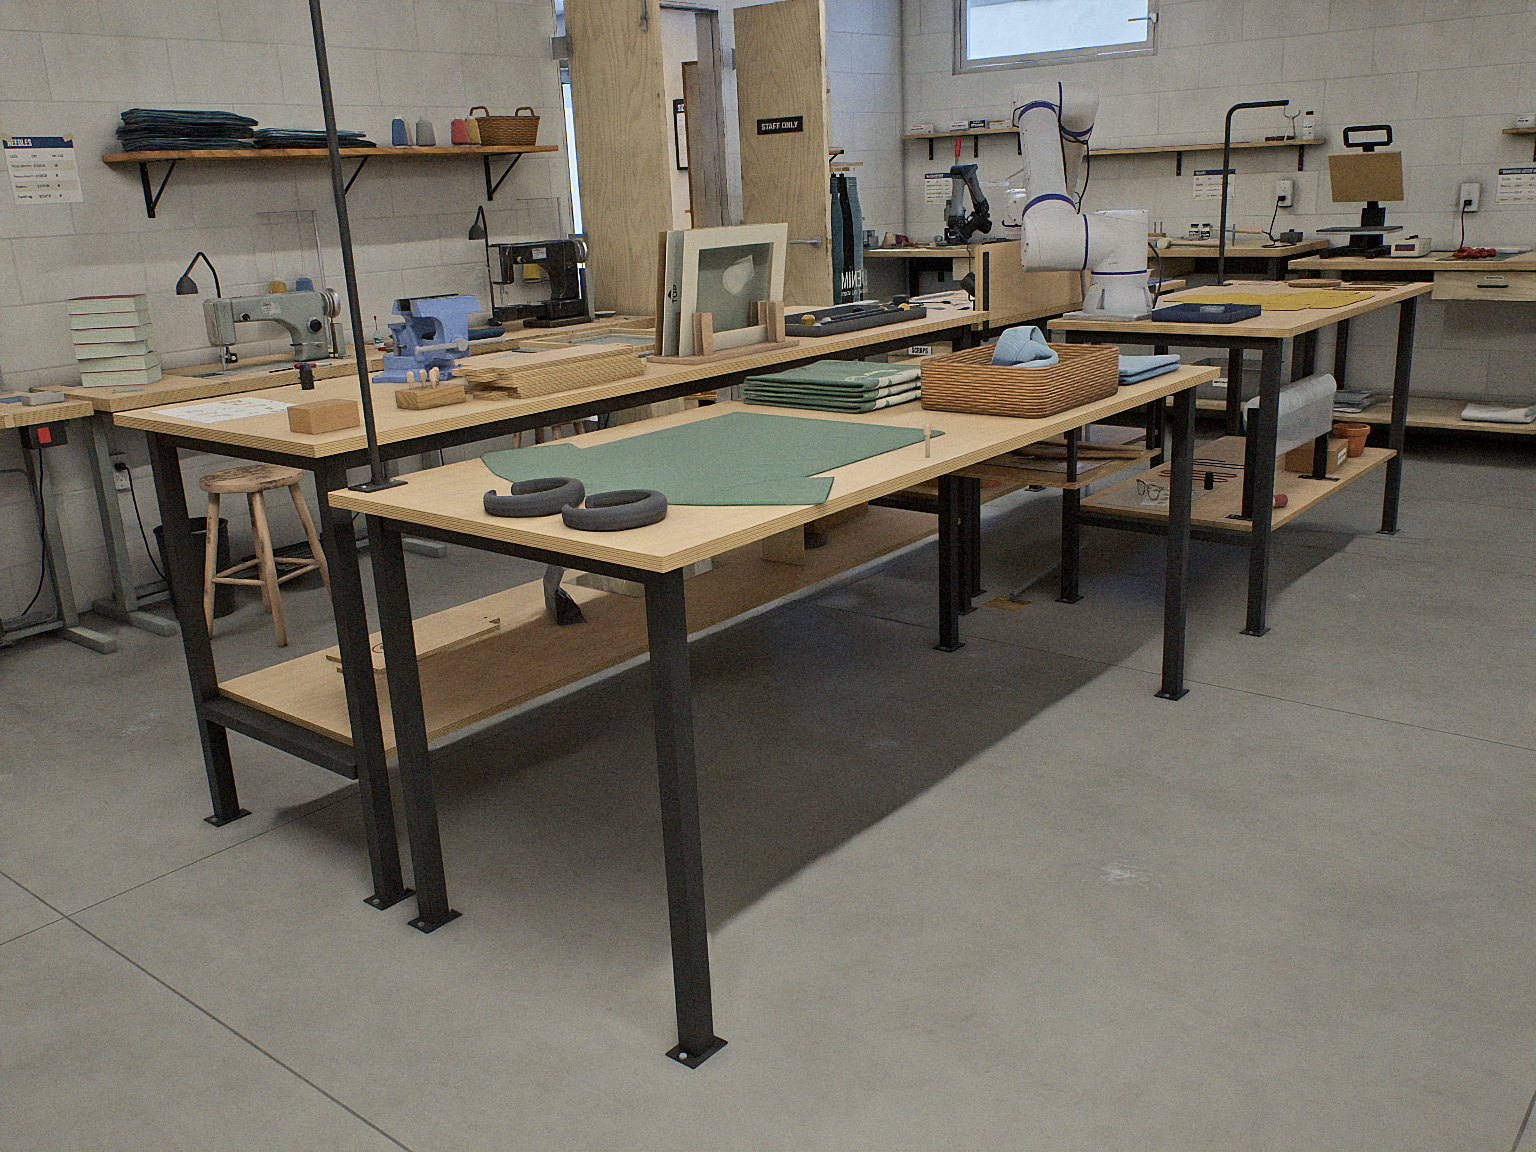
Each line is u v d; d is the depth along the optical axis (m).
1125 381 2.942
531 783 3.041
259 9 4.664
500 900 2.544
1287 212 6.468
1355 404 5.981
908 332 3.543
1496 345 6.039
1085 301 3.905
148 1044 2.155
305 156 4.649
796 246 6.453
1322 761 2.967
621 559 1.817
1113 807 2.800
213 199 4.638
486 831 2.822
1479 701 3.250
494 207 5.561
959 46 7.377
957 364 2.684
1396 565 4.347
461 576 4.716
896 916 2.426
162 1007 2.253
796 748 3.162
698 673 3.676
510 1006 2.211
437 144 5.303
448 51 5.279
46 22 4.148
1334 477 4.273
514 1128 1.923
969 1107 1.923
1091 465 3.044
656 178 5.475
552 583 3.192
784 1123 1.907
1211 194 6.675
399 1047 2.118
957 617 3.764
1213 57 6.508
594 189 5.714
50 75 4.179
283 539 5.038
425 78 5.217
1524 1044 2.002
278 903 2.571
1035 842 2.669
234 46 4.615
